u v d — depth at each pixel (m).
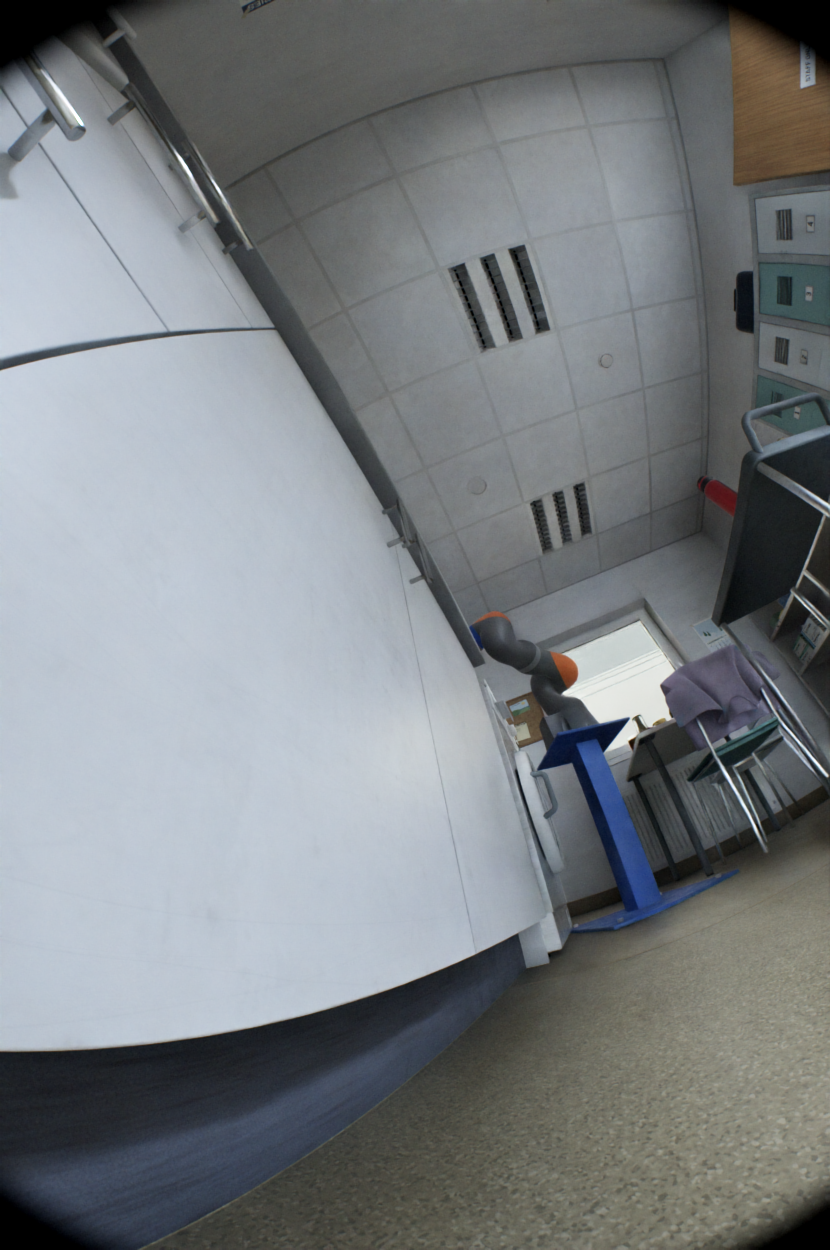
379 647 0.378
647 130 0.881
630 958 0.417
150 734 0.104
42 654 0.075
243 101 0.533
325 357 1.859
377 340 1.834
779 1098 0.055
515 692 3.078
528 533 3.030
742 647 1.057
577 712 1.456
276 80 0.491
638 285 1.625
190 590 0.149
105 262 0.123
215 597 0.165
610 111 0.829
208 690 0.139
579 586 3.479
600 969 0.416
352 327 1.752
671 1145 0.058
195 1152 0.059
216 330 0.265
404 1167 0.081
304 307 1.619
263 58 0.378
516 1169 0.071
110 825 0.076
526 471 2.615
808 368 0.998
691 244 1.377
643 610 3.154
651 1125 0.075
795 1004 0.111
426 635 0.647
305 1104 0.112
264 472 0.267
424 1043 0.226
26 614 0.073
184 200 0.257
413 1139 0.104
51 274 0.087
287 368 0.453
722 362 1.868
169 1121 0.063
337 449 0.562
